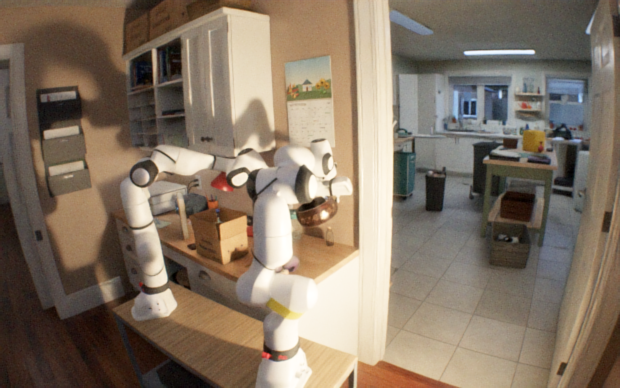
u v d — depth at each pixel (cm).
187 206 224.3
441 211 450.7
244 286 96.4
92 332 203.3
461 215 429.4
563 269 260.9
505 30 356.5
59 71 199.0
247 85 171.3
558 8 238.7
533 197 356.8
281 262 93.6
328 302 152.7
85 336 197.5
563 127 500.5
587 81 500.3
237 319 137.4
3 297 227.4
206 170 243.3
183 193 250.3
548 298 222.4
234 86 164.7
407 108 621.5
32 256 212.1
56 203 209.9
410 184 515.0
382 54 145.1
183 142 203.7
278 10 171.7
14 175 197.4
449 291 254.1
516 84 590.9
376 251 164.3
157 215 235.2
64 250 216.5
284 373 95.8
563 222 371.4
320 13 156.2
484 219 347.8
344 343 170.8
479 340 191.2
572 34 323.4
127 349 144.0
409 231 387.2
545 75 550.1
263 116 183.2
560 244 311.9
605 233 107.3
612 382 89.9
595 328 102.2
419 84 662.3
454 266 294.6
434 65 689.1
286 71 176.7
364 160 157.3
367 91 148.8
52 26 186.8
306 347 119.0
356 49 146.7
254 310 146.7
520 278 258.6
